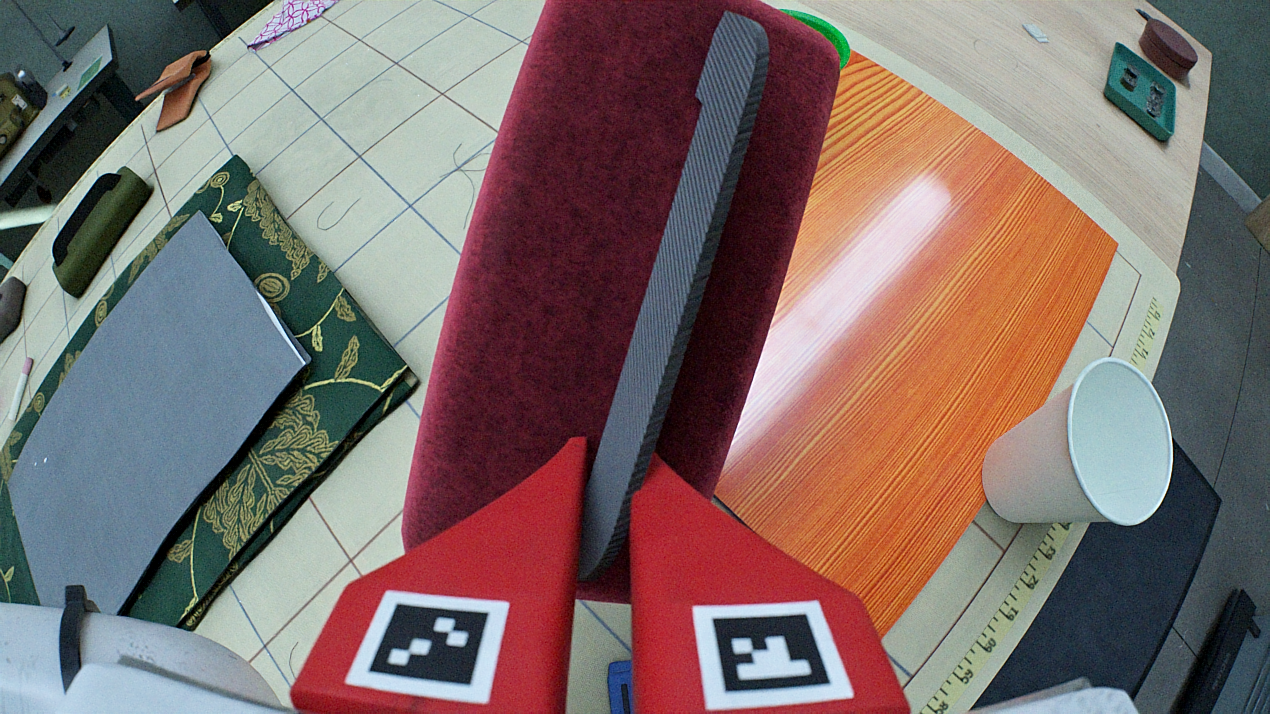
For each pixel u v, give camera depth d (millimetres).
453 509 133
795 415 362
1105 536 1055
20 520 357
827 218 415
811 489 344
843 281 394
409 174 477
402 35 572
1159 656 914
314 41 602
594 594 151
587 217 125
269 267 439
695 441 146
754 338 145
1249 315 1202
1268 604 865
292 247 444
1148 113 466
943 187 419
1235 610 777
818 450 352
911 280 390
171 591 337
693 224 110
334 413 379
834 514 336
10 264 1315
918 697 290
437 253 440
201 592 335
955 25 537
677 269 112
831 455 350
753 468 352
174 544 352
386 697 59
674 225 119
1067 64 510
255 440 378
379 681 61
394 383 390
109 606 321
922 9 551
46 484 370
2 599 339
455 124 495
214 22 1329
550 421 134
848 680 63
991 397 351
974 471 335
